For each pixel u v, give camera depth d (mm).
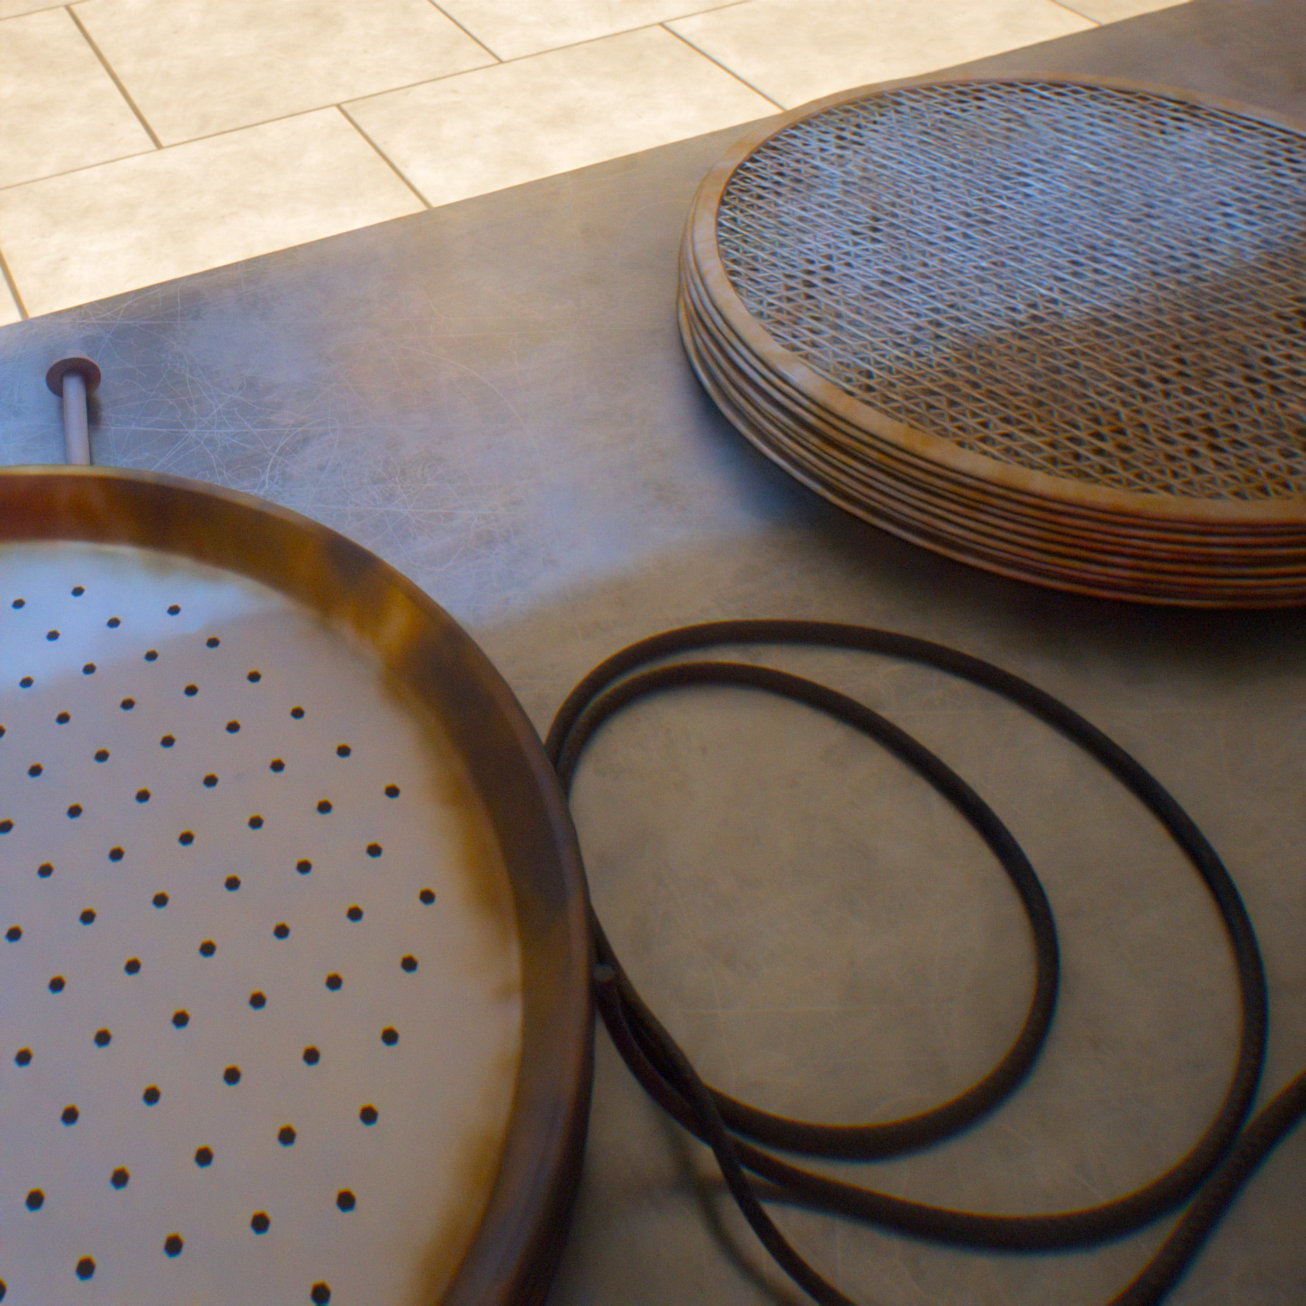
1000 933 377
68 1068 343
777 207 589
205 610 453
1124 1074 348
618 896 394
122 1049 346
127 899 377
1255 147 601
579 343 583
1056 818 402
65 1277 308
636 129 1340
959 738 424
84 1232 315
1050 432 474
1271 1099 341
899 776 416
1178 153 597
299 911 370
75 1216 317
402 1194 316
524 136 1346
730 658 454
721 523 499
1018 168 604
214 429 559
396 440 546
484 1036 341
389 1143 324
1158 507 443
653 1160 341
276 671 432
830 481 499
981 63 734
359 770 402
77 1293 306
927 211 590
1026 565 463
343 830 388
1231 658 439
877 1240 324
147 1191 320
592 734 436
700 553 489
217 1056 343
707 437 534
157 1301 303
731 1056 358
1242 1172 326
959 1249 321
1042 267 555
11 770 411
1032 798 407
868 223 575
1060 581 463
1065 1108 343
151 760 410
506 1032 342
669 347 576
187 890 377
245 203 1293
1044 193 589
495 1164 318
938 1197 330
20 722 424
